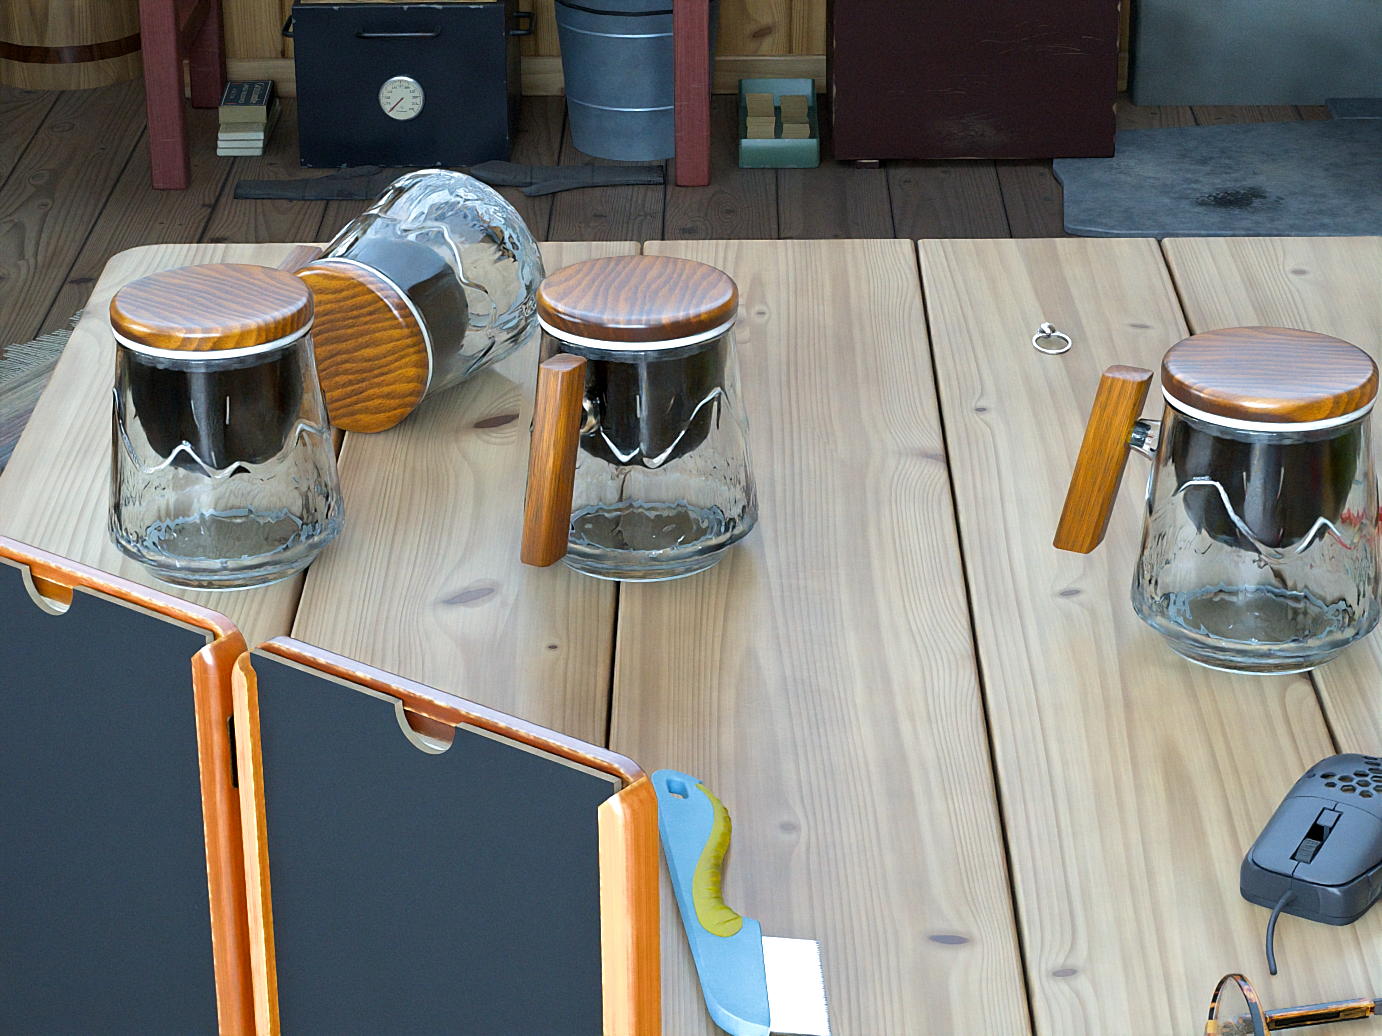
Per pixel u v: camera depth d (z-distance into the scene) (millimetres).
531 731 928
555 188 4382
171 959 1051
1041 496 1571
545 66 4764
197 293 1472
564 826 923
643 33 4425
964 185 4402
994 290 1824
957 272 1850
